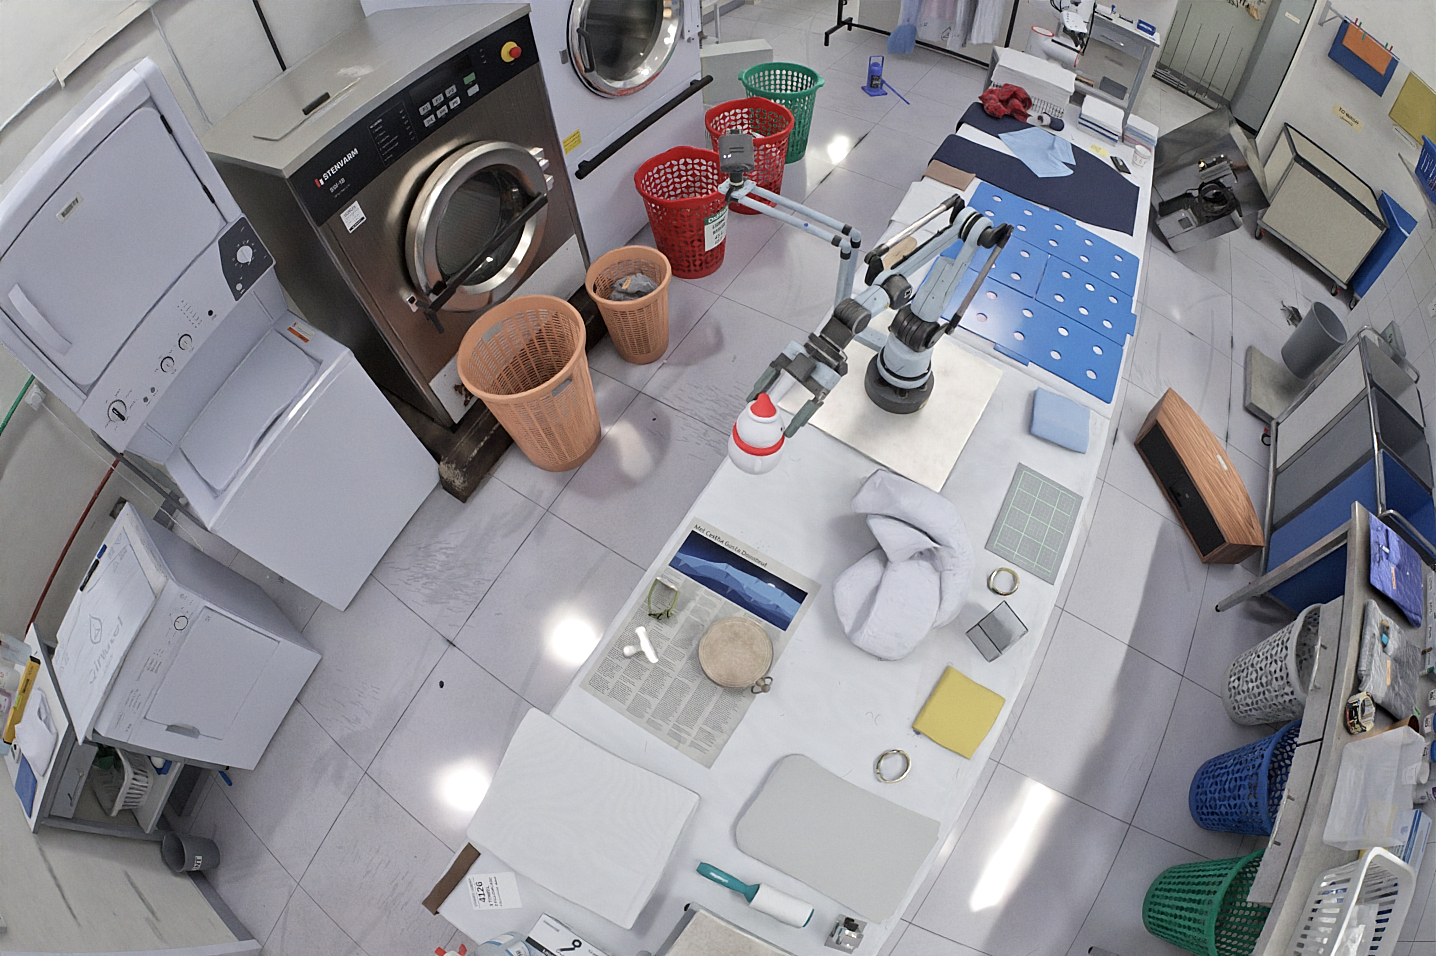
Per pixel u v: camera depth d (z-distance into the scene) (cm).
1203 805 165.7
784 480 136.1
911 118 342.0
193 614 138.5
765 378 106.1
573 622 210.2
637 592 126.0
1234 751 165.8
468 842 103.1
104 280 88.2
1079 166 190.0
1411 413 146.3
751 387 249.9
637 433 242.2
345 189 132.9
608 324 236.1
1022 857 168.0
